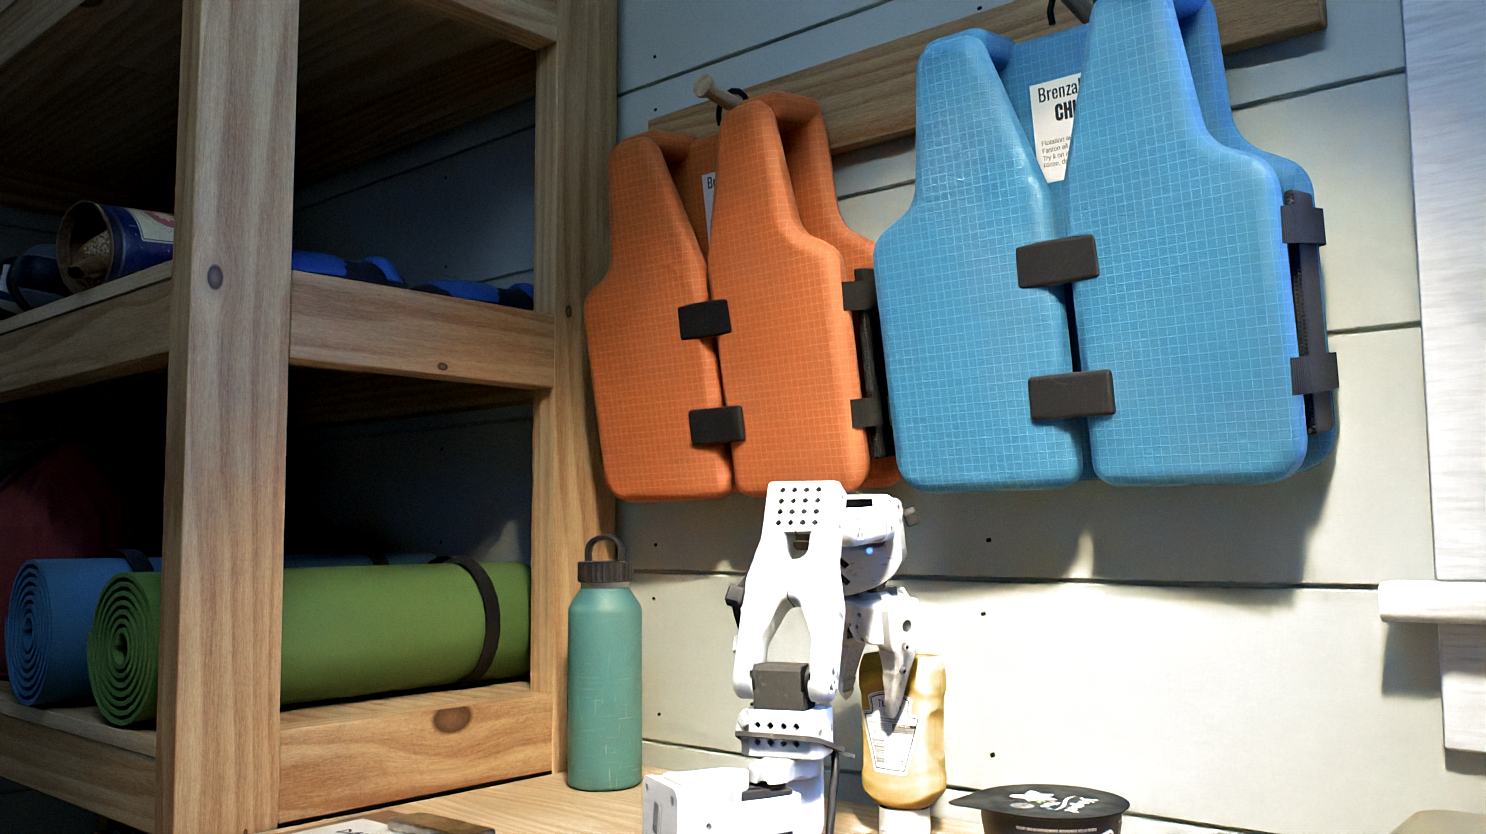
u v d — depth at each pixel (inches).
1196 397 32.73
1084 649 38.50
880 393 41.32
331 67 60.25
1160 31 32.22
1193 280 32.37
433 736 44.48
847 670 38.49
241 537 39.39
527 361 48.96
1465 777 31.29
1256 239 31.04
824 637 28.54
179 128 39.93
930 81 36.86
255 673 39.46
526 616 51.24
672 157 46.86
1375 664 32.88
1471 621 29.75
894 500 36.21
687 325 44.87
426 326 45.37
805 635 45.96
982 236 36.48
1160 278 33.03
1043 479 36.33
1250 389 31.65
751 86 48.43
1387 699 32.63
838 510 30.23
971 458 37.55
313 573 45.20
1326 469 34.02
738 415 43.63
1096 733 38.06
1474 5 31.59
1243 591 35.34
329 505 69.29
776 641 46.88
